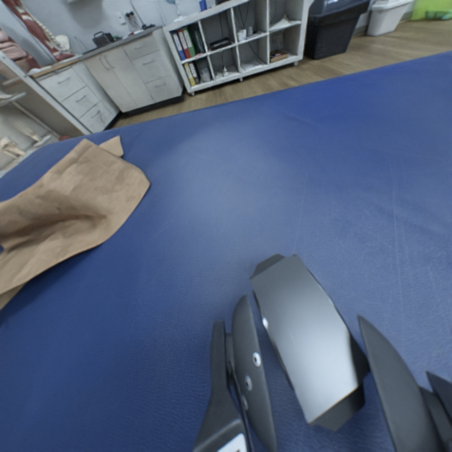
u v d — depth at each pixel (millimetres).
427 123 166
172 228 161
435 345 78
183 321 109
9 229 174
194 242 145
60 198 172
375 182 139
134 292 130
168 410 85
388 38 1608
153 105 2033
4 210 168
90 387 99
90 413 92
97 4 1671
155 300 122
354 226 121
